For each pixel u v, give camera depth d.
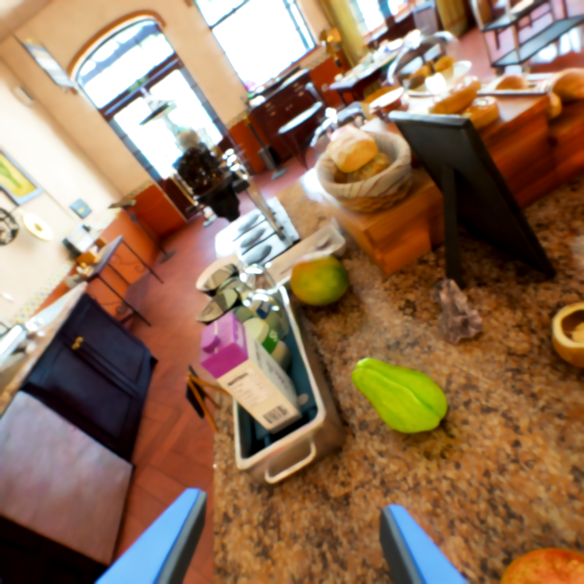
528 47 3.677
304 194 1.574
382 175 0.721
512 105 0.678
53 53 5.519
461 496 0.441
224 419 0.777
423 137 0.599
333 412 0.588
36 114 5.431
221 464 0.687
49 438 1.927
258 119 5.970
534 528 0.384
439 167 0.642
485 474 0.444
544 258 0.575
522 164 0.708
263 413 0.597
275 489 0.586
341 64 5.835
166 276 5.154
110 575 0.062
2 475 1.629
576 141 0.706
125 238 5.708
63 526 1.736
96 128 6.053
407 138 0.665
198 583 1.558
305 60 6.149
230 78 6.073
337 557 0.465
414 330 0.674
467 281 0.693
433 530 0.431
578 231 0.639
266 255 1.255
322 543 0.487
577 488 0.389
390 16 6.284
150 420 2.679
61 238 4.222
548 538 0.373
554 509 0.387
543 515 0.388
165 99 1.369
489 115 0.657
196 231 6.142
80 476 1.961
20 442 1.782
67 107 5.853
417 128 0.591
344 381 0.675
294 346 0.774
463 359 0.576
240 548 0.544
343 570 0.450
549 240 0.659
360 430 0.581
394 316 0.729
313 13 5.874
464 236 0.794
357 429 0.586
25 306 3.183
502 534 0.395
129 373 2.815
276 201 1.639
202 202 1.137
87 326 2.695
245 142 6.557
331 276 0.802
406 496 0.474
